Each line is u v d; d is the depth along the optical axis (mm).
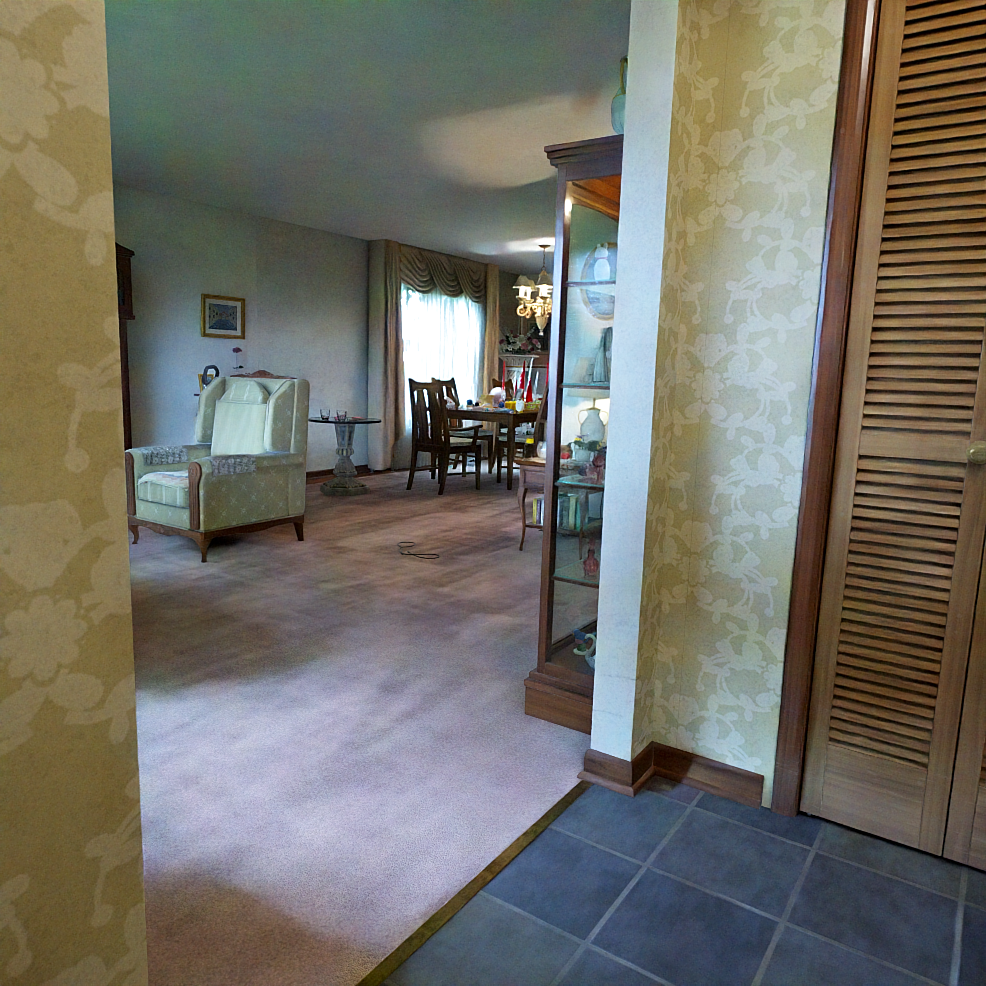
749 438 1946
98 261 741
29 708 735
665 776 2158
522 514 4830
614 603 2048
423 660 2982
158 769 2128
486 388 9677
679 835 1892
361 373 8172
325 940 1512
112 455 775
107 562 783
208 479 4291
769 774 2014
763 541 1955
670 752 2157
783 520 1921
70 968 800
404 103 3854
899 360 1753
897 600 1810
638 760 2100
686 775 2135
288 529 5295
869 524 1827
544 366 10416
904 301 1748
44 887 767
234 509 4470
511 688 2742
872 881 1739
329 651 3047
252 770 2137
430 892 1659
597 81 3491
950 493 1731
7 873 735
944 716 1777
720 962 1485
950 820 1795
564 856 1797
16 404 695
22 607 719
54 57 688
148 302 6100
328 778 2107
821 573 1894
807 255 1821
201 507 4291
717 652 2057
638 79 1852
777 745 1980
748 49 1843
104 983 835
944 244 1676
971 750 1754
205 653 2988
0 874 730
